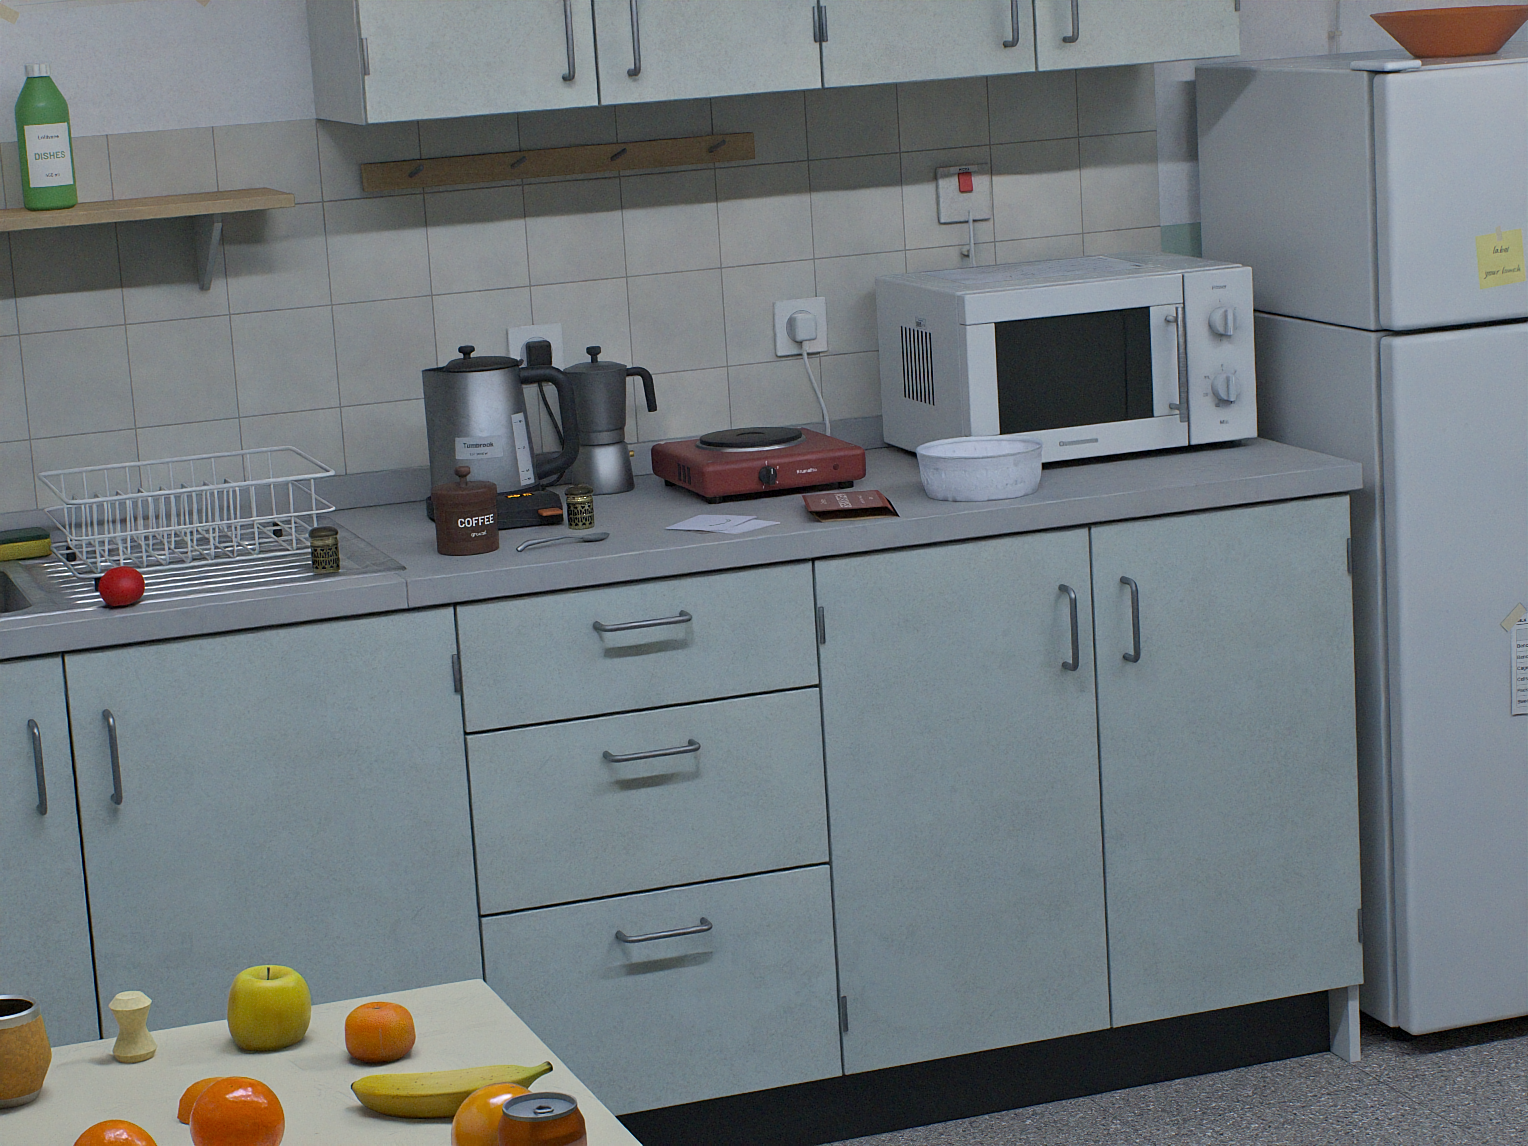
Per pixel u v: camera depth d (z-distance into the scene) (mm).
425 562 4513
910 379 5080
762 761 4614
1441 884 4972
